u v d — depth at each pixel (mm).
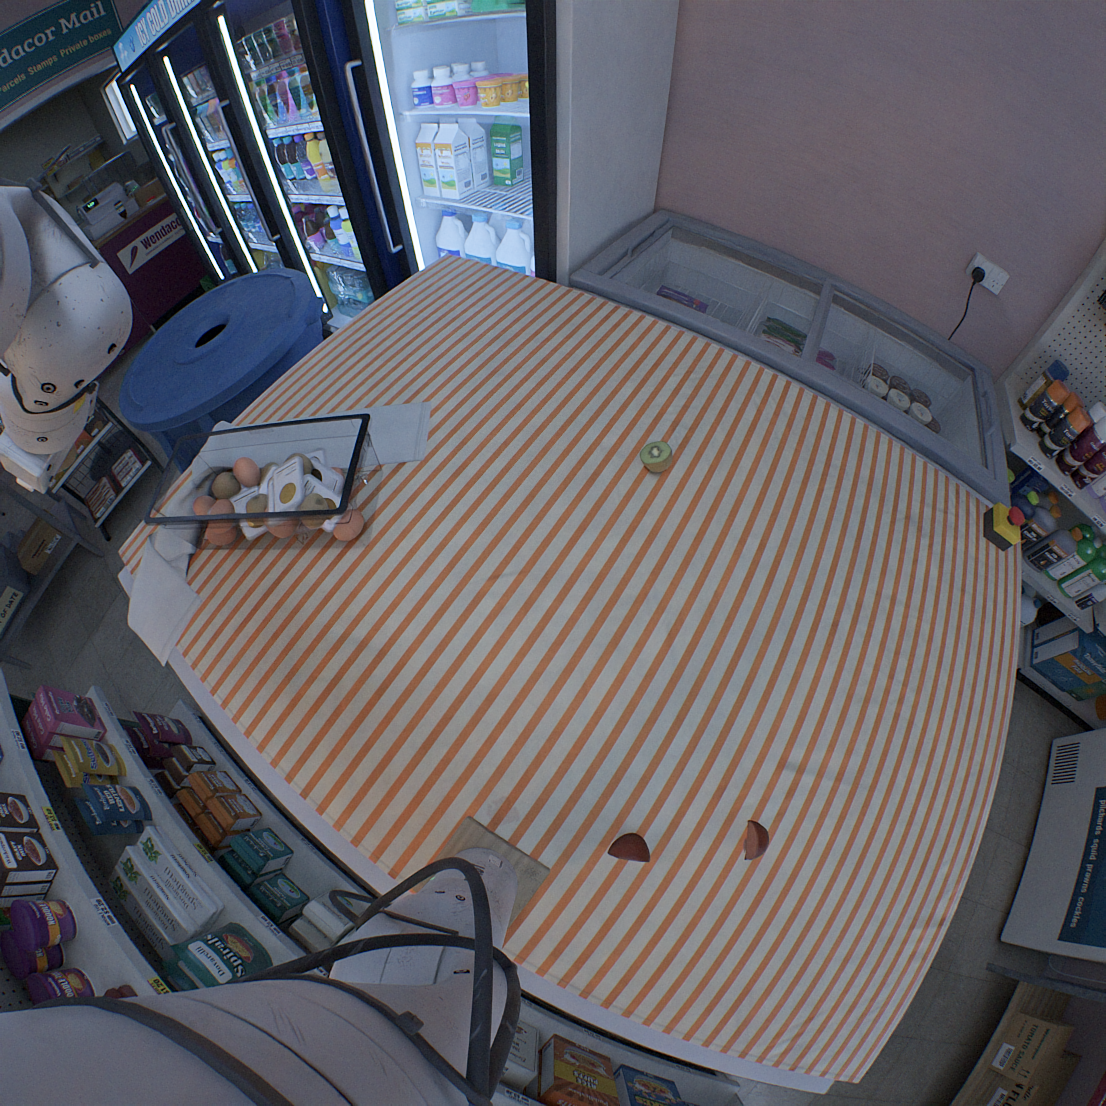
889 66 520
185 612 605
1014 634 552
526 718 544
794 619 596
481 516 684
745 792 487
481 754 522
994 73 351
